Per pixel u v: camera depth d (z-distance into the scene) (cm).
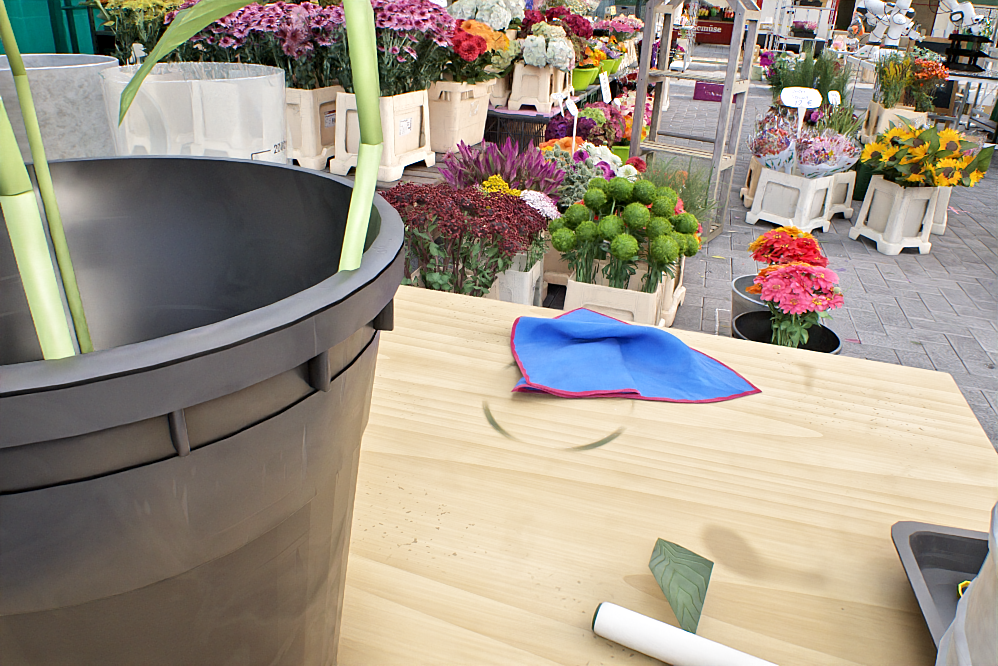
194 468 15.9
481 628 35.0
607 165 282.1
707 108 804.8
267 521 18.6
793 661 33.9
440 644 34.0
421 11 251.0
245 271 30.2
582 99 498.7
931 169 299.7
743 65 321.6
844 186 388.3
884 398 58.1
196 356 14.2
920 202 332.9
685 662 32.4
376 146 16.7
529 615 35.9
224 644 19.7
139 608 17.2
